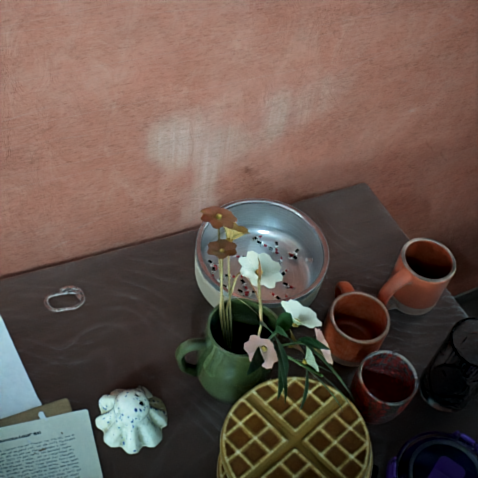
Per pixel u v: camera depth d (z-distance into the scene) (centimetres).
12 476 79.5
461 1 100.8
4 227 97.5
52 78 82.7
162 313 100.0
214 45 88.6
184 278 105.1
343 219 115.5
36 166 91.6
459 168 135.4
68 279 104.1
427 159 128.1
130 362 93.4
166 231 112.4
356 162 119.4
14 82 81.0
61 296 101.6
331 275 106.3
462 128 125.4
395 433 85.8
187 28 85.1
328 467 70.8
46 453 82.1
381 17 96.6
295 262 106.7
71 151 92.1
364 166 121.3
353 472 69.9
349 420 75.0
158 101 91.8
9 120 84.6
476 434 85.5
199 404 88.8
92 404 88.2
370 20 96.2
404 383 85.8
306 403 77.5
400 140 120.0
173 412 87.8
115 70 85.4
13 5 74.0
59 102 85.6
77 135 90.5
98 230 105.7
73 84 84.5
